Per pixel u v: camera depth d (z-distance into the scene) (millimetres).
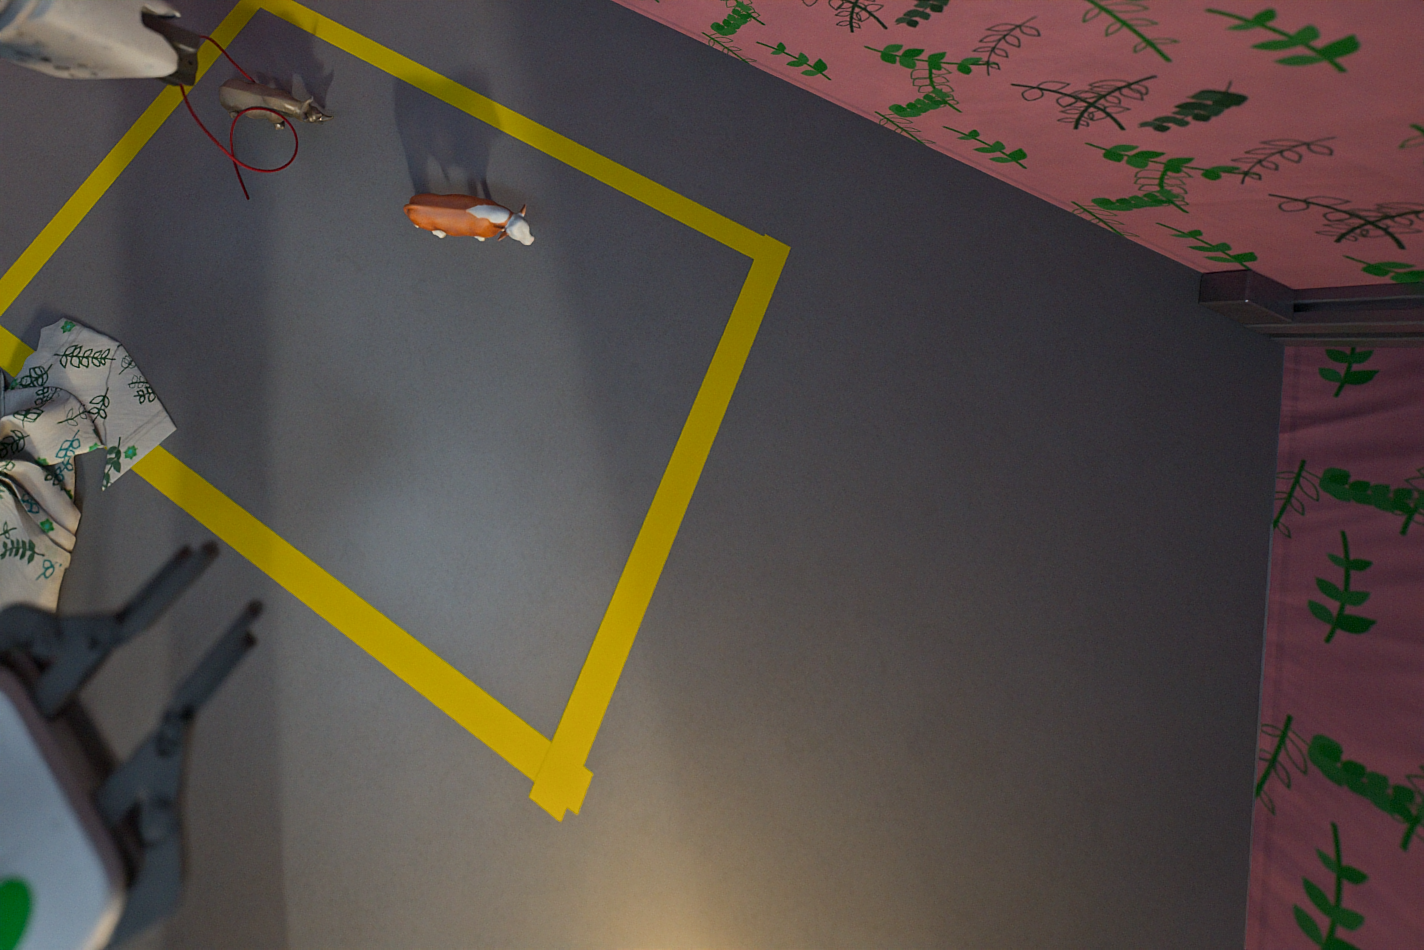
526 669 442
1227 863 398
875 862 401
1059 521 473
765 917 391
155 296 550
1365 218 420
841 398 509
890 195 577
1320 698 406
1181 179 473
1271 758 412
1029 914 390
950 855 401
